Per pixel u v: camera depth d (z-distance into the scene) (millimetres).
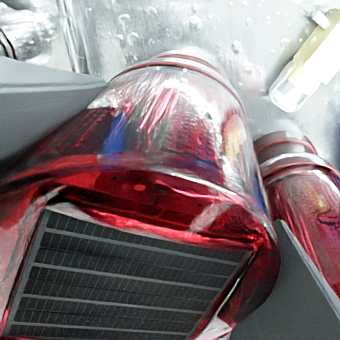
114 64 146
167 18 141
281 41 159
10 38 110
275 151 170
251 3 146
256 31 153
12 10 118
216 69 148
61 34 135
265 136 184
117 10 135
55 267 51
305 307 63
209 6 143
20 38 115
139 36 143
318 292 64
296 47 162
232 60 158
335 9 150
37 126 50
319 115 188
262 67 164
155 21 141
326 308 60
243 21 150
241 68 161
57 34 135
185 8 141
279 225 90
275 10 150
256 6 147
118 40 141
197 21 145
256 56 160
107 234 50
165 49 148
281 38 158
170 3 139
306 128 191
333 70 150
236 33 152
